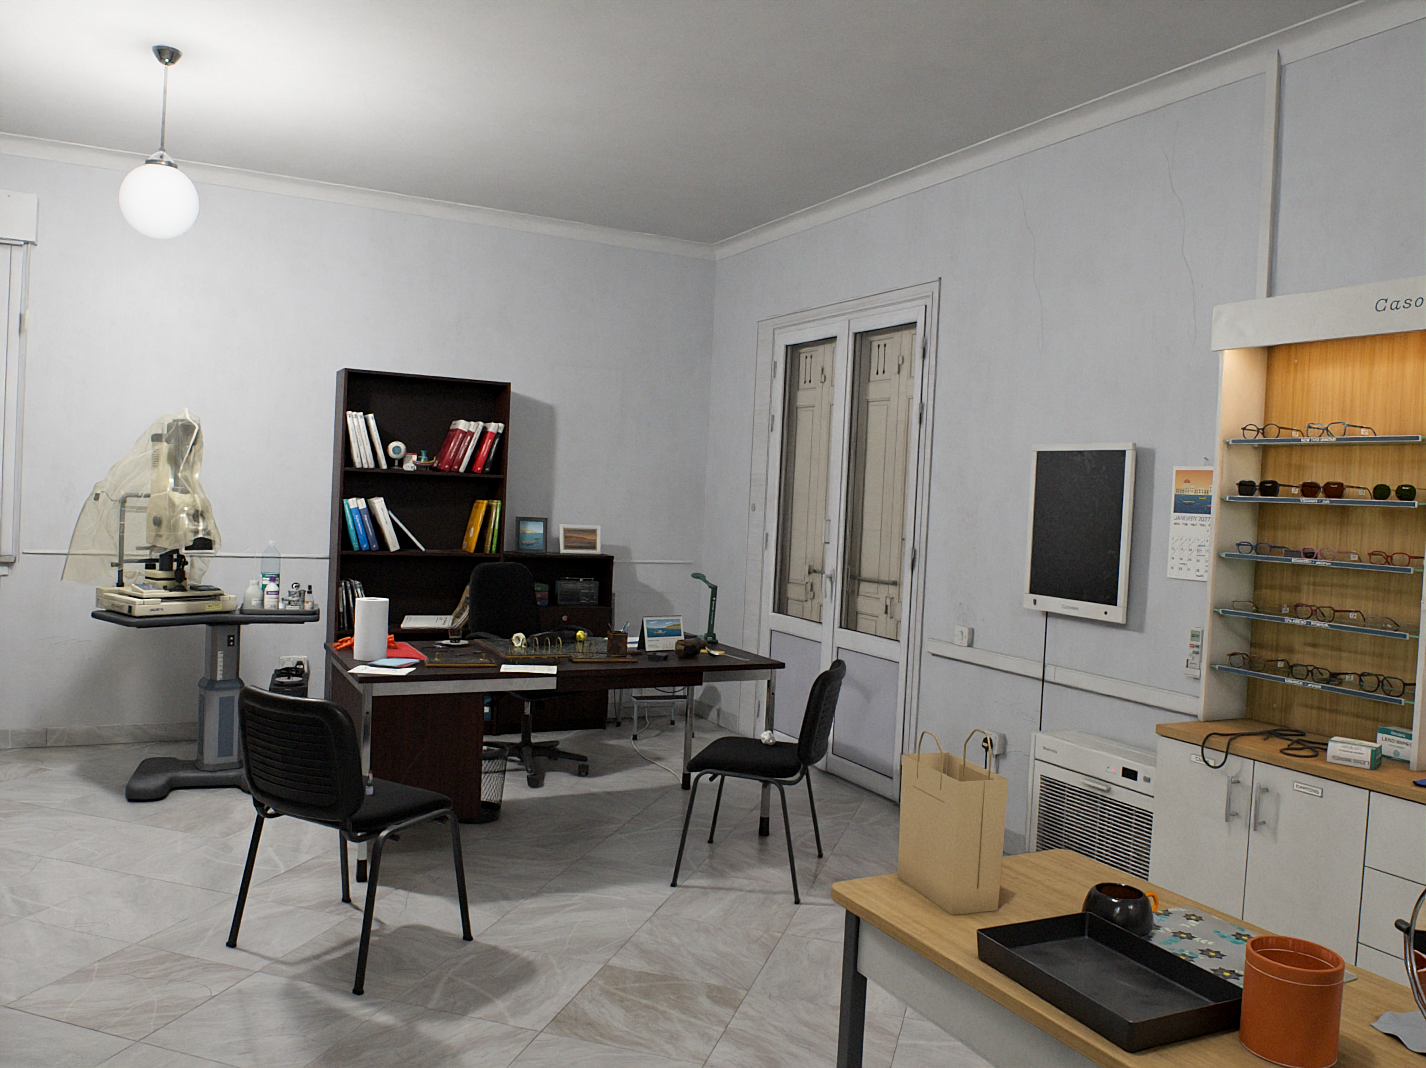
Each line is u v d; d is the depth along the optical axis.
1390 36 3.256
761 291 6.625
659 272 6.978
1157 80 3.957
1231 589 3.533
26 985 2.979
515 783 5.329
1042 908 1.934
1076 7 3.434
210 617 4.845
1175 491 3.913
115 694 5.659
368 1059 2.714
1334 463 3.350
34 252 5.397
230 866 3.995
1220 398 3.475
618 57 4.037
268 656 6.002
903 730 5.257
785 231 6.375
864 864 4.386
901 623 5.286
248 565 5.934
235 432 5.873
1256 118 3.664
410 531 6.299
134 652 5.693
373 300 6.174
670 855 4.386
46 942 3.259
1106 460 4.121
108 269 5.554
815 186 5.611
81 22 3.885
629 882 4.060
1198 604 3.822
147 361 5.659
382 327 6.204
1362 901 2.824
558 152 5.239
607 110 4.618
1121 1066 1.400
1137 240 4.106
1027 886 2.045
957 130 4.650
